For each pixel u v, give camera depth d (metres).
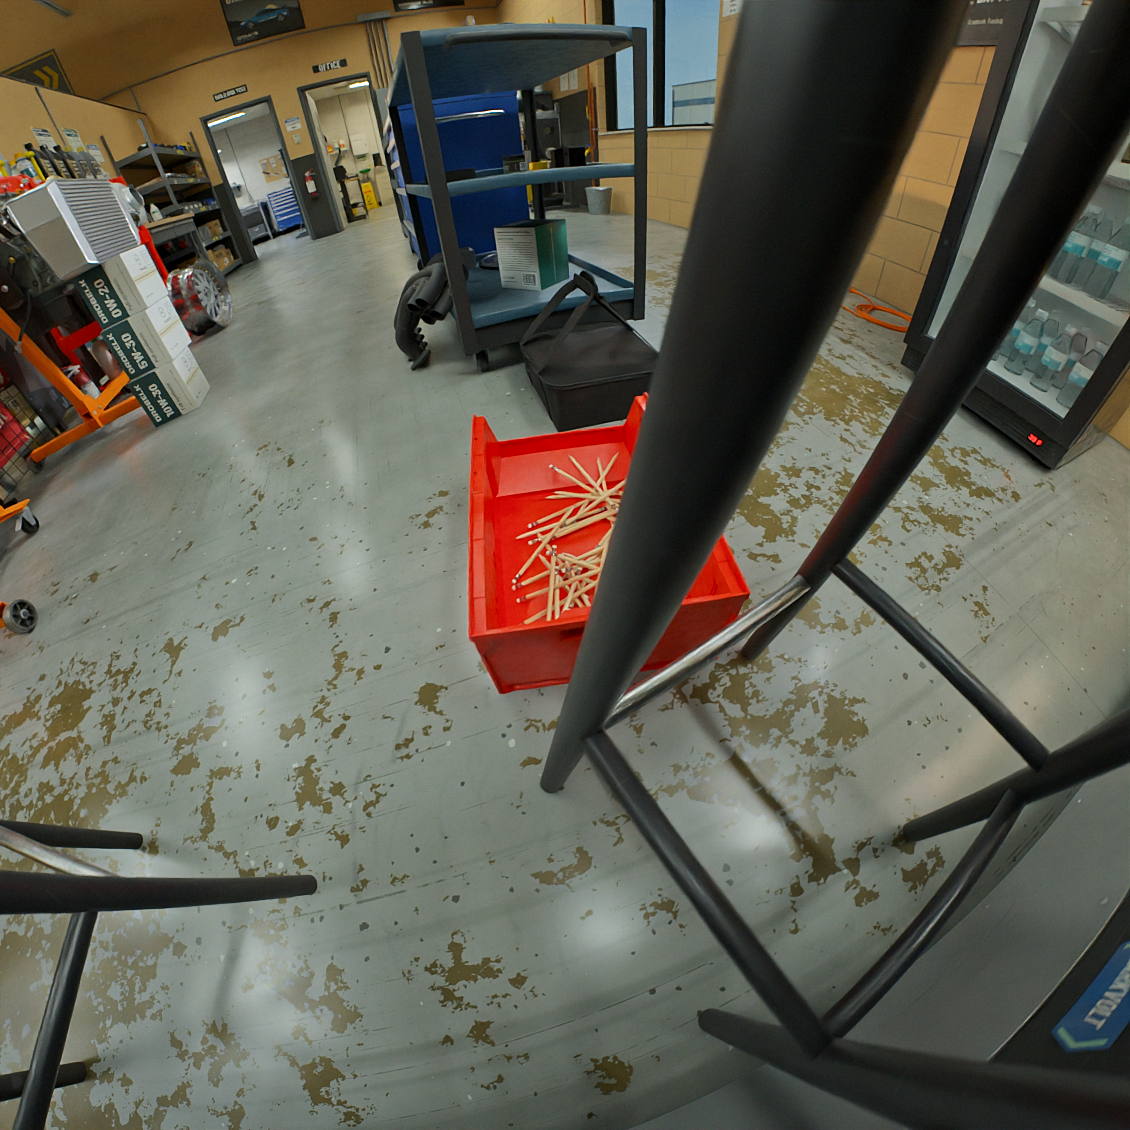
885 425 0.996
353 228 5.212
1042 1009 0.138
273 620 0.731
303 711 0.615
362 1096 0.293
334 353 1.554
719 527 0.117
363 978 0.383
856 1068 0.119
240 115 5.352
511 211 1.617
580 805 0.516
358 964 0.393
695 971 0.378
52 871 0.418
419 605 0.732
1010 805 0.245
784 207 0.053
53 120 1.670
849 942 0.370
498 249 1.216
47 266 1.021
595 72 2.721
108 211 0.955
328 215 4.915
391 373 1.342
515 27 0.569
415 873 0.468
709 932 0.404
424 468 0.975
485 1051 0.334
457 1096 0.300
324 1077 0.303
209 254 3.874
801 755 0.526
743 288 0.065
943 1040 0.169
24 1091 0.108
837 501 0.822
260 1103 0.273
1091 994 0.122
